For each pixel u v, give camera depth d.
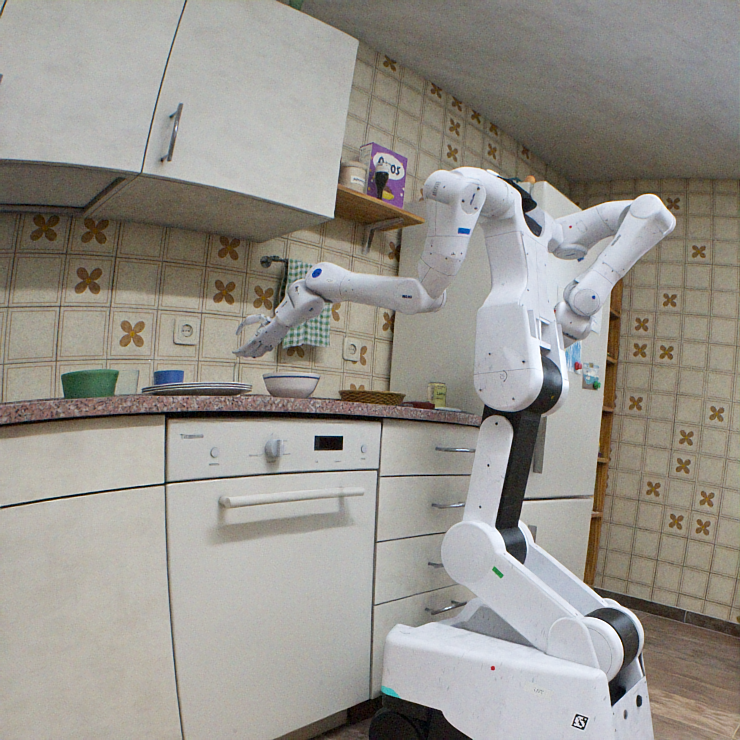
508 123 2.061
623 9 1.048
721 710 2.091
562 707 1.289
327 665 1.547
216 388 1.091
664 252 2.582
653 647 2.711
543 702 1.295
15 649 0.875
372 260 1.901
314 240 1.677
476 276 1.803
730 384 2.640
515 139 2.229
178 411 0.986
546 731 1.302
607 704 1.287
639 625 1.421
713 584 3.007
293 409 1.196
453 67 1.578
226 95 0.926
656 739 1.848
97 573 0.975
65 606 0.938
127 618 1.053
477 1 1.109
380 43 1.394
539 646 1.386
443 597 1.872
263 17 0.846
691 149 2.001
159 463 1.010
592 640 1.308
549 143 2.231
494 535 1.390
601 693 1.277
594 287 1.259
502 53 1.448
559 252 1.339
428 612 1.831
